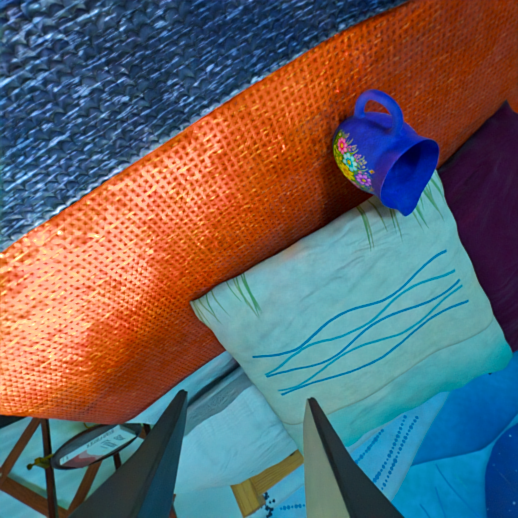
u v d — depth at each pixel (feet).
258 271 1.744
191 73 0.987
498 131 2.012
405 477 3.145
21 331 1.340
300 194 1.657
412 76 1.511
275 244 1.830
